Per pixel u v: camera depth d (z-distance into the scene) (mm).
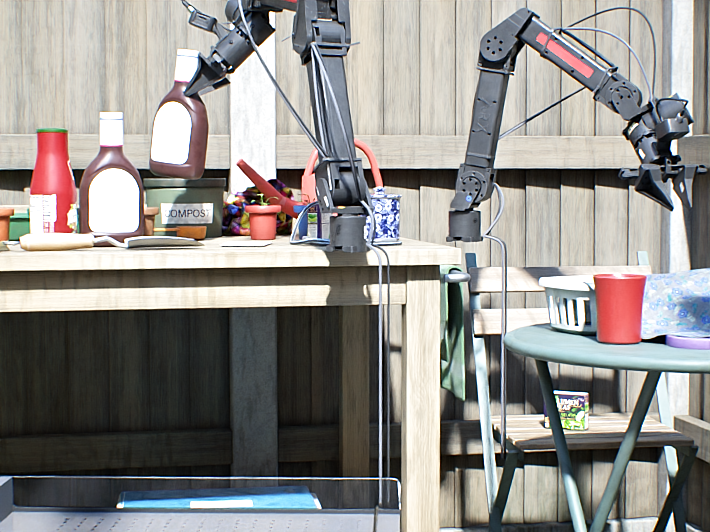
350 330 3093
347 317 3090
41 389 3104
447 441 3246
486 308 3293
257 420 3146
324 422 3231
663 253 3350
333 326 3223
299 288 2447
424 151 3194
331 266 2456
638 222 3347
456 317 2712
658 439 2742
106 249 2453
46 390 3107
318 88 2350
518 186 3289
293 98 3173
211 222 2907
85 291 2378
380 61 3210
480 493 3317
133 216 2533
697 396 3304
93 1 3078
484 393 2932
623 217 3344
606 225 3332
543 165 3250
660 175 2499
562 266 3048
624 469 2165
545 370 2347
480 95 2655
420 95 3223
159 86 3112
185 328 3162
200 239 2785
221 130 3151
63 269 2335
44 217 2433
